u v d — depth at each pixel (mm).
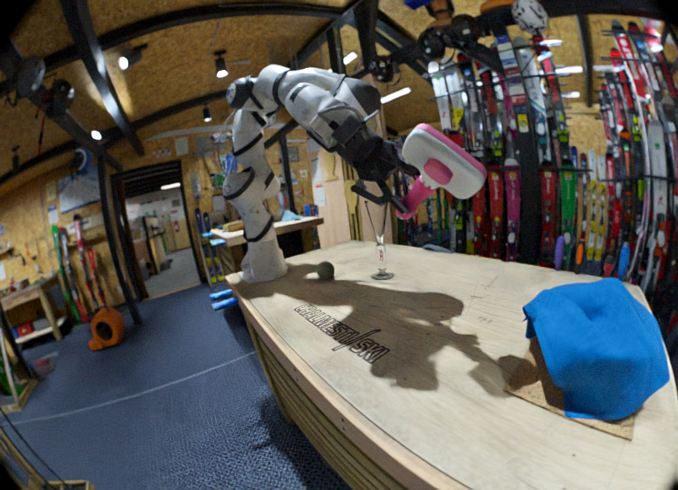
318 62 2599
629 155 778
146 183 5128
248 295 678
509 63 835
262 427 991
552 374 172
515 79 857
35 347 1129
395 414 242
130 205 6407
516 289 484
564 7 365
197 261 3461
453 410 228
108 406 873
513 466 129
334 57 1869
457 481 139
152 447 704
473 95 1299
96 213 2235
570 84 1607
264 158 740
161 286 3611
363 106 428
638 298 259
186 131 2974
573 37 895
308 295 637
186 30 1030
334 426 444
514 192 1163
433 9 974
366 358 358
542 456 122
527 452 136
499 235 1311
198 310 2517
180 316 2356
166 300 2900
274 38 1796
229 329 2045
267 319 522
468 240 1713
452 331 389
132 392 1081
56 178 1599
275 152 4049
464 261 736
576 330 168
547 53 743
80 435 519
